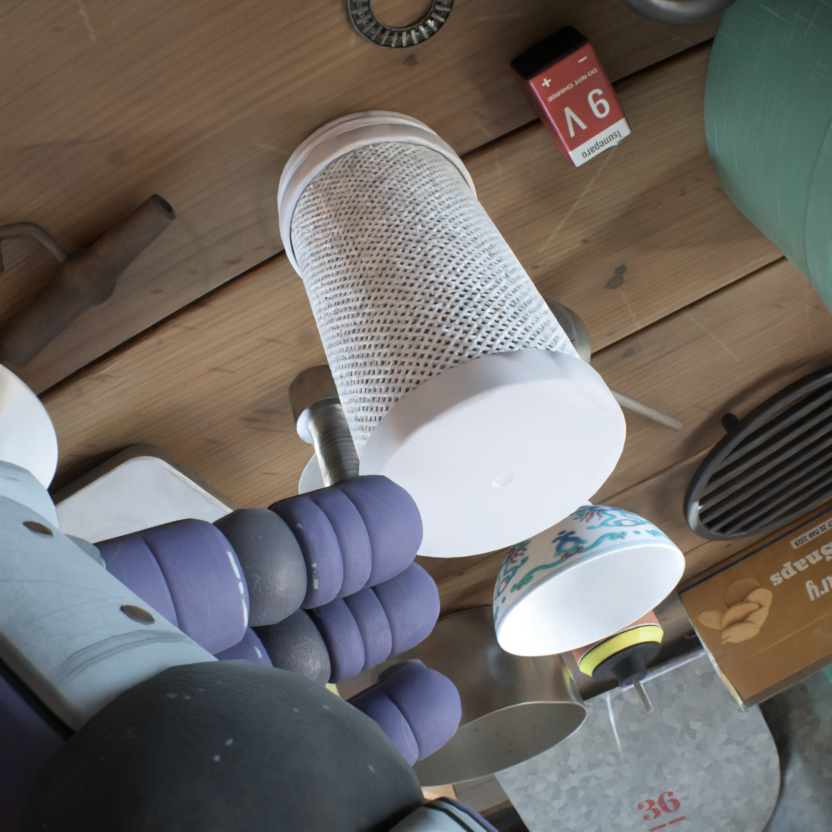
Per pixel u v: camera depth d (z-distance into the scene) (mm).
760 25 239
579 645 492
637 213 320
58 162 231
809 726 828
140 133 234
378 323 190
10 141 220
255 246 279
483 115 266
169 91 226
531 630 488
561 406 173
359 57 237
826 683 849
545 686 495
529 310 189
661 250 340
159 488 352
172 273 276
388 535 102
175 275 277
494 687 485
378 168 228
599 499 483
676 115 288
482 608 533
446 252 198
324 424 317
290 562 94
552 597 502
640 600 488
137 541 86
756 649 571
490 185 289
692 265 353
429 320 182
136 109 227
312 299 228
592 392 173
